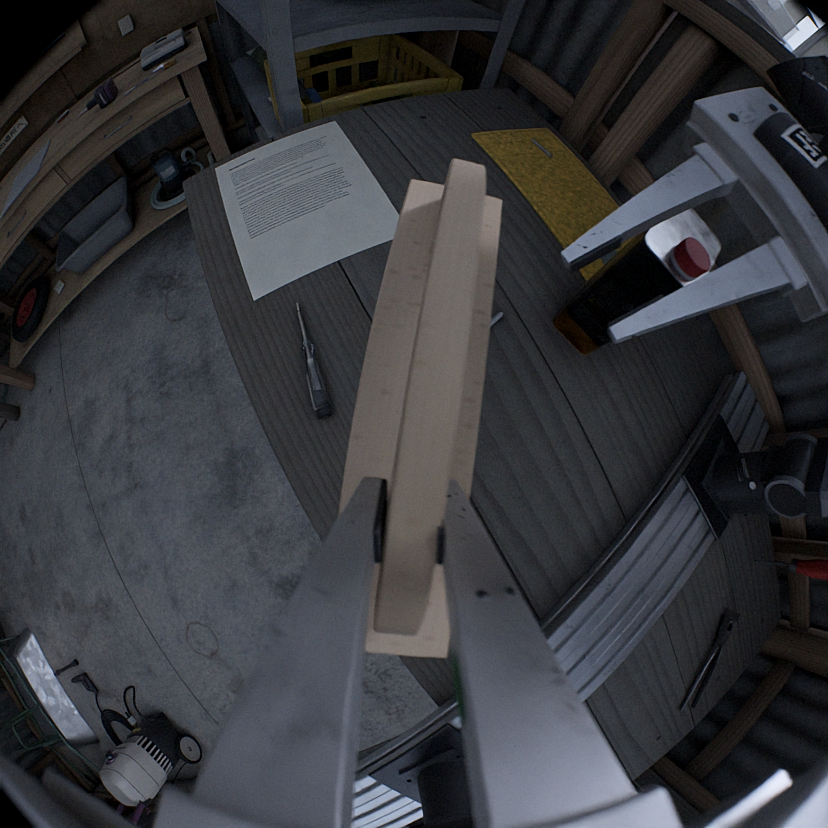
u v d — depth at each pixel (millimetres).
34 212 313
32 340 713
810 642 396
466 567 81
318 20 224
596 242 140
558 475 386
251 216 346
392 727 1052
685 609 408
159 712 856
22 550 746
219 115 888
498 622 65
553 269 410
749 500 322
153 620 920
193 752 805
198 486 1016
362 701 1045
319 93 584
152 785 486
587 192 436
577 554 382
